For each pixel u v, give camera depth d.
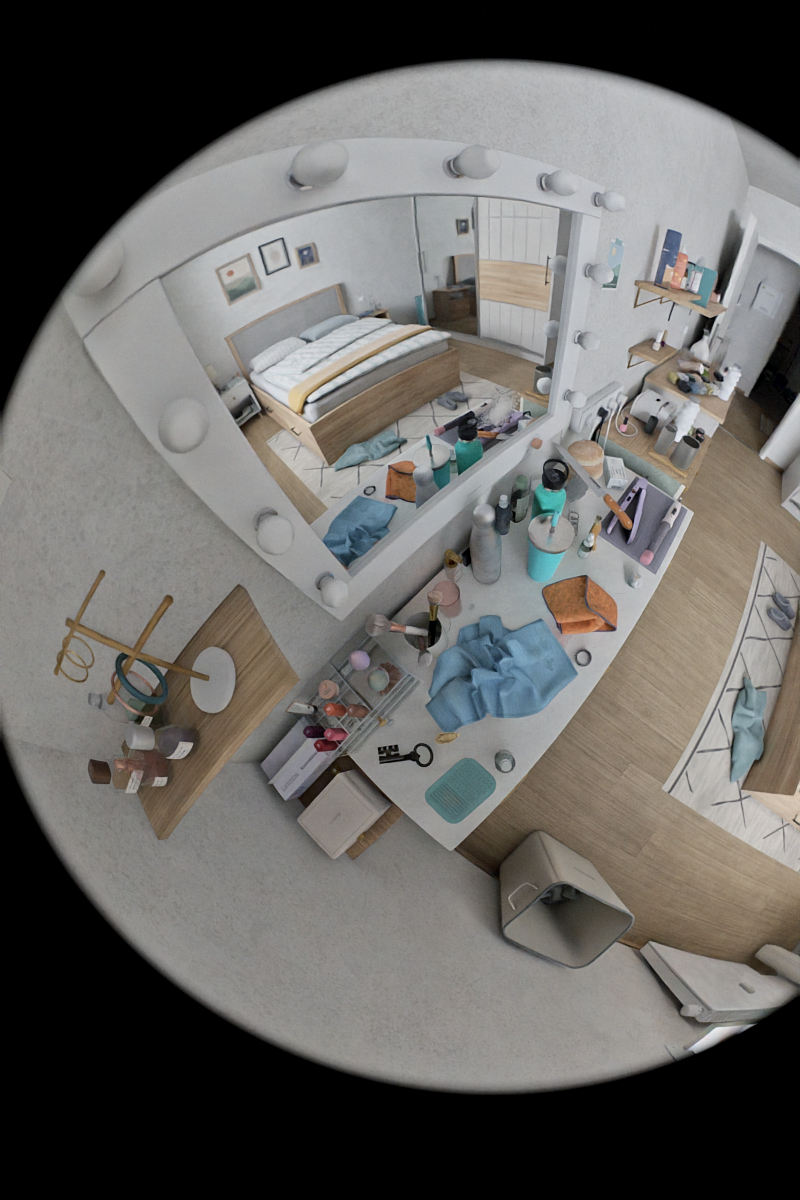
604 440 1.109
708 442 1.101
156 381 0.107
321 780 0.589
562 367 0.572
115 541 0.153
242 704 0.262
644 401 1.077
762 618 1.491
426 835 0.949
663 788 1.109
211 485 0.207
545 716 0.628
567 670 0.668
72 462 0.077
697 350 1.312
